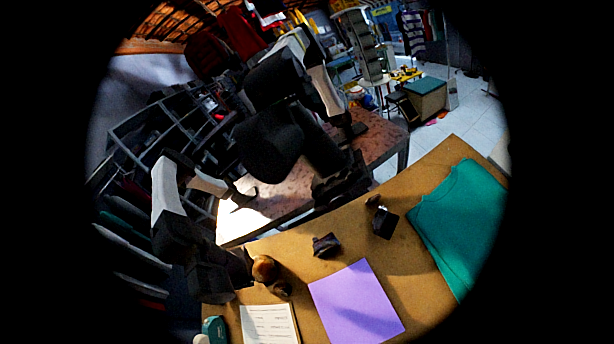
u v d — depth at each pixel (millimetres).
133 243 612
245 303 308
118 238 337
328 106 442
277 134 122
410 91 1172
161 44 1622
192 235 156
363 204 384
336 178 185
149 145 1032
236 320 262
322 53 283
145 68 1227
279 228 1183
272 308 270
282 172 128
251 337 203
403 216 295
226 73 5490
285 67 131
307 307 248
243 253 267
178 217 168
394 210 320
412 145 1215
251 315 266
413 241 239
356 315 182
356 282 243
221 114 3049
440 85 932
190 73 2696
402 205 314
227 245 539
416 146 1178
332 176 186
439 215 219
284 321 230
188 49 1204
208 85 3481
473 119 805
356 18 665
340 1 571
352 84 1643
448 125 1031
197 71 1456
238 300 322
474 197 170
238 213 604
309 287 283
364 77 1141
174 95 1605
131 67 912
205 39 1197
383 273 231
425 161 342
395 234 279
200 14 1717
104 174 518
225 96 3052
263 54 1694
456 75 1305
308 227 425
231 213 630
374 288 211
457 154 272
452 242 152
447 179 259
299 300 271
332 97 407
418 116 1182
